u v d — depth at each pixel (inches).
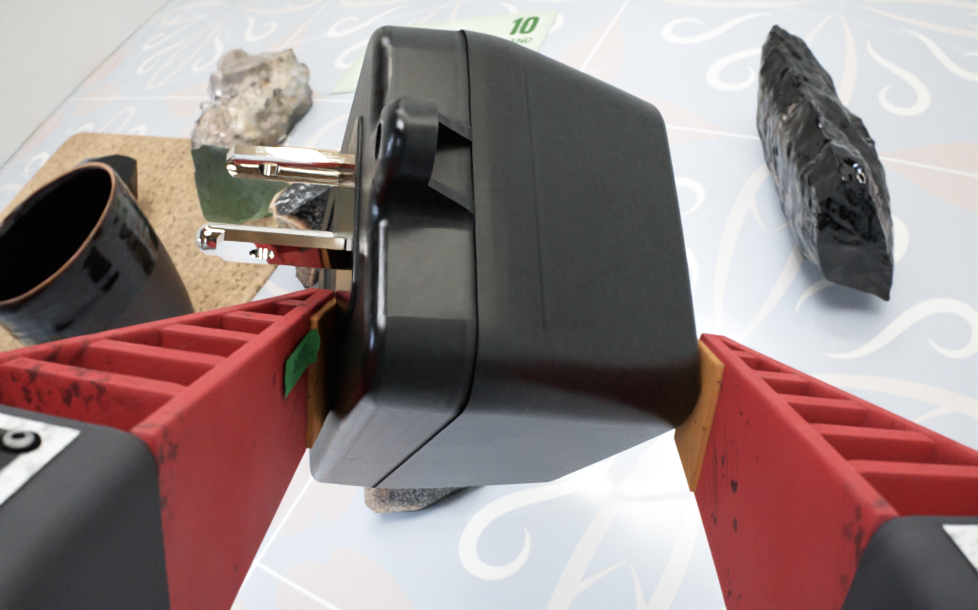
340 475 5.66
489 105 4.03
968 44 12.15
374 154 3.65
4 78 24.24
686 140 13.22
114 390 2.68
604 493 9.75
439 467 5.26
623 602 8.74
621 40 15.81
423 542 10.24
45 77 25.58
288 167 4.18
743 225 11.60
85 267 11.08
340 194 4.86
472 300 3.63
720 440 3.89
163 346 3.51
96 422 2.73
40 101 25.66
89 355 3.11
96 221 13.54
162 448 2.30
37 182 22.41
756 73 13.69
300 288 14.39
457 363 3.57
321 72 19.53
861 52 13.05
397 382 3.57
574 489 9.95
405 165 3.42
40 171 22.87
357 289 3.88
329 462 5.23
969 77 11.65
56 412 2.74
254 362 3.22
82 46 26.48
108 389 2.68
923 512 2.51
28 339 11.50
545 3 17.87
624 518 9.43
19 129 25.24
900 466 2.54
